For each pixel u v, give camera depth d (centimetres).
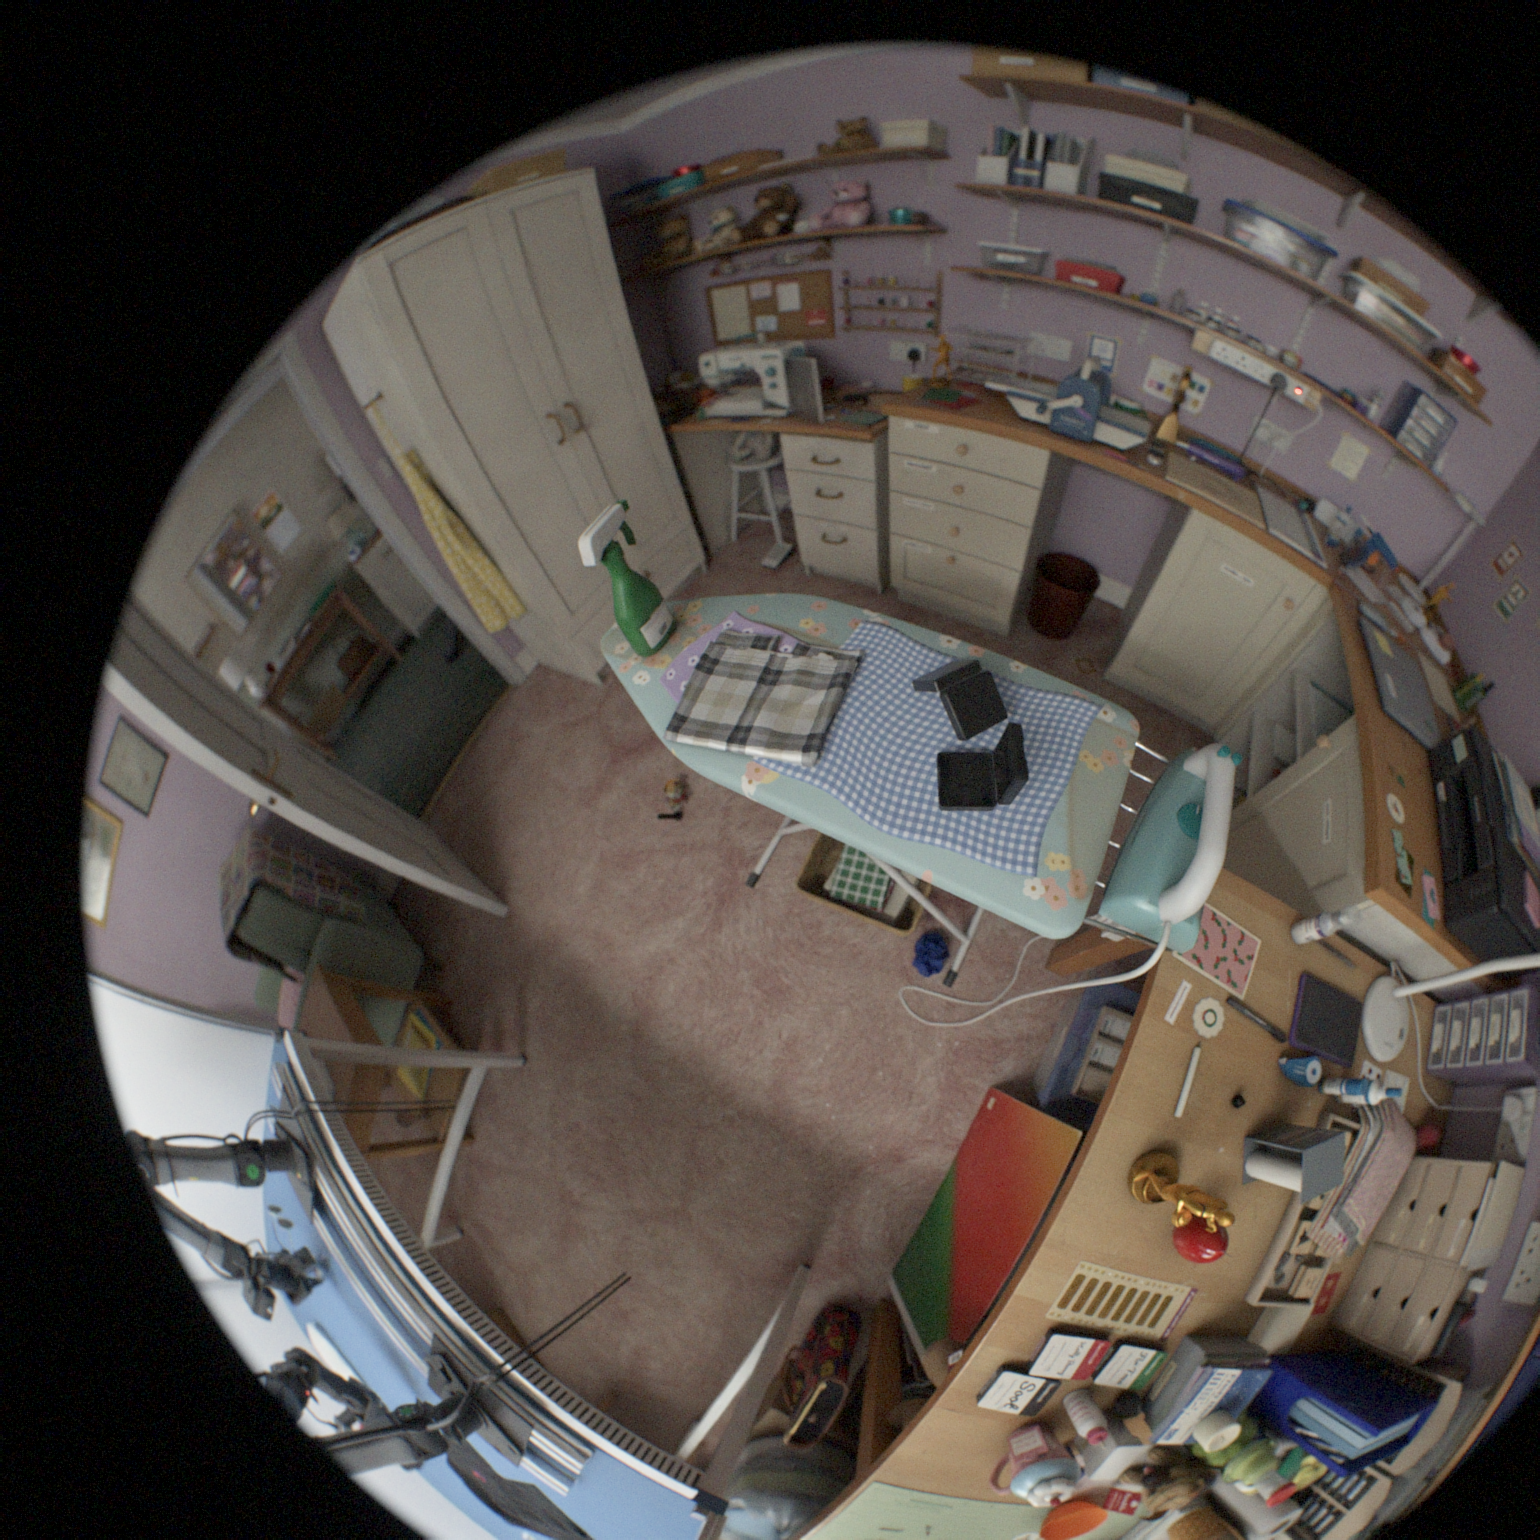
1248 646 116.2
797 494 145.2
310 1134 29.1
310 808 56.1
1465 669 69.2
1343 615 73.4
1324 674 99.6
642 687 59.3
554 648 151.3
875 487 132.5
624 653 61.8
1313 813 79.6
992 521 124.9
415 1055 74.4
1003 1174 93.5
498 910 131.5
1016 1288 45.9
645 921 137.0
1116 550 161.6
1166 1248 46.5
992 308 87.1
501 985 128.0
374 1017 93.8
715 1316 96.4
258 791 37.6
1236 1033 56.6
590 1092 118.7
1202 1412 27.6
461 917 135.3
